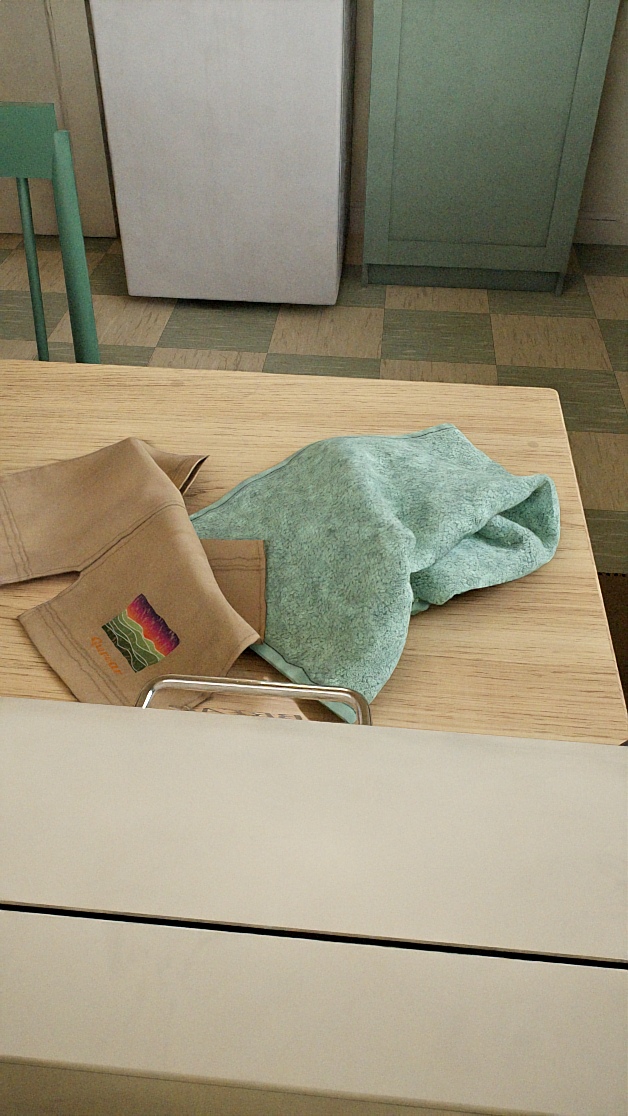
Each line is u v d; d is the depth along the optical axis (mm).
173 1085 225
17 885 263
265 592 578
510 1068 223
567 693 536
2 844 275
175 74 2167
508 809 294
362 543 546
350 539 554
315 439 741
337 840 278
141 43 2131
